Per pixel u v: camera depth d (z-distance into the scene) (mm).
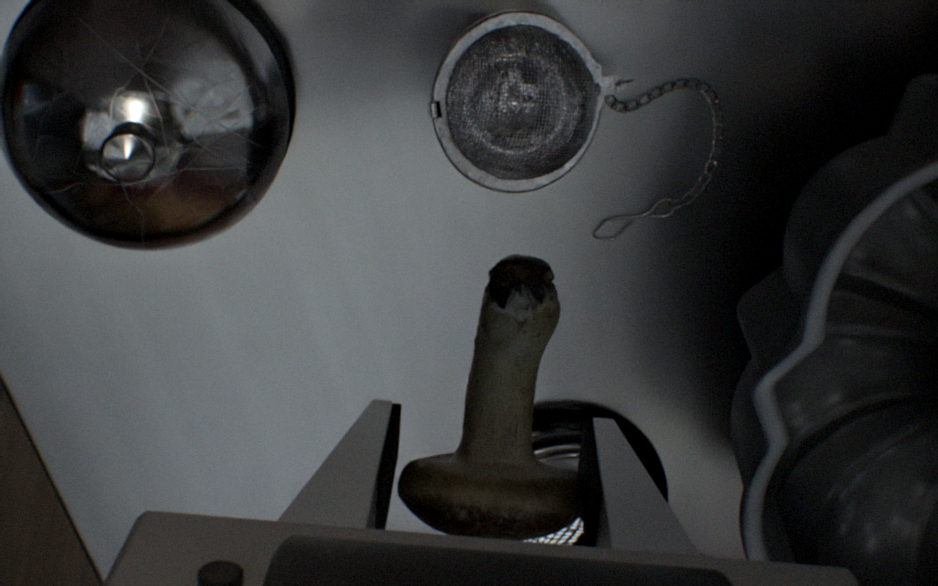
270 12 409
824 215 389
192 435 466
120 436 463
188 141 370
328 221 439
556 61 386
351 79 421
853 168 395
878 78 441
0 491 1417
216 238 437
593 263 456
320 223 439
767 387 373
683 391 481
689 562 187
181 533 184
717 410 486
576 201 446
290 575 140
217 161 378
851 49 436
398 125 429
